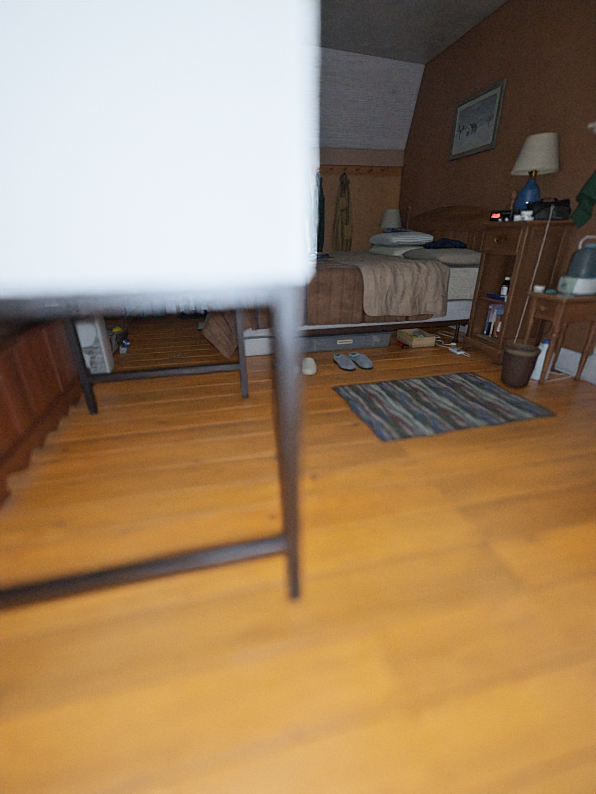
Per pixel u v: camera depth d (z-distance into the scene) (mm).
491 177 2959
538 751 687
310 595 980
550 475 1446
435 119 3588
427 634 884
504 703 756
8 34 419
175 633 892
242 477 1451
